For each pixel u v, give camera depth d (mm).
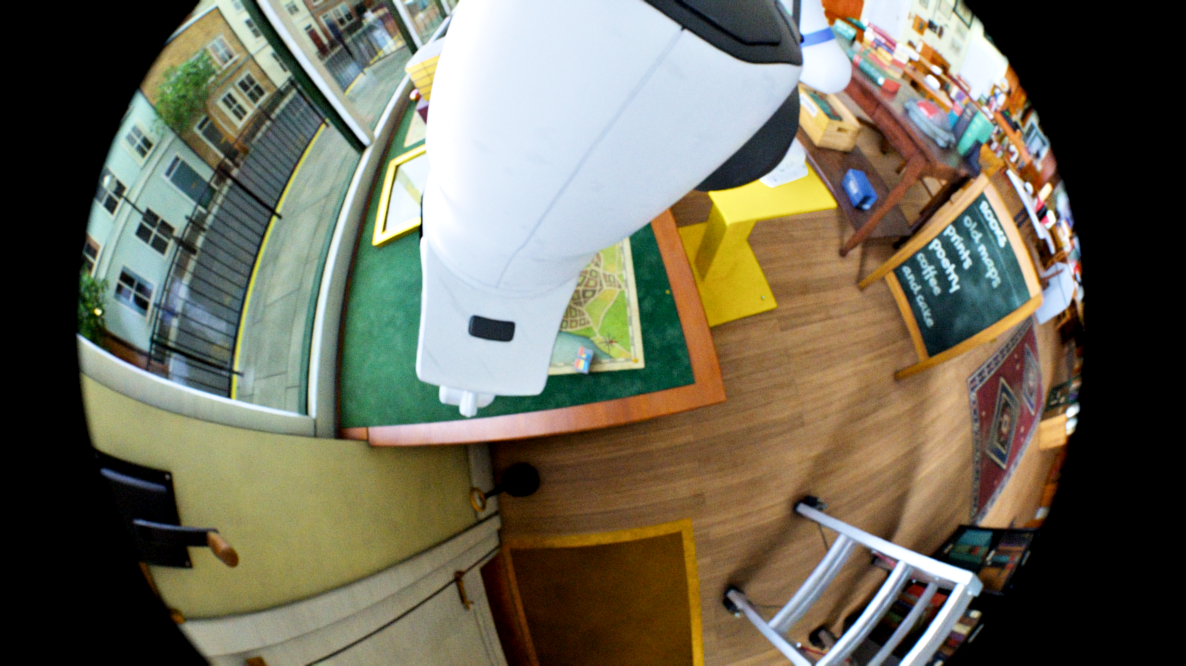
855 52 529
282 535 247
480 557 812
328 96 548
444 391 185
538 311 148
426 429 522
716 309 1130
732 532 875
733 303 1126
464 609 609
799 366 1020
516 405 512
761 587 768
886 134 591
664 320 521
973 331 481
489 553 881
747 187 605
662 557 883
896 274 839
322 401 529
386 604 381
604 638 786
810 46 253
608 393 497
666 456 1006
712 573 832
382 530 477
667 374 493
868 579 630
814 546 778
